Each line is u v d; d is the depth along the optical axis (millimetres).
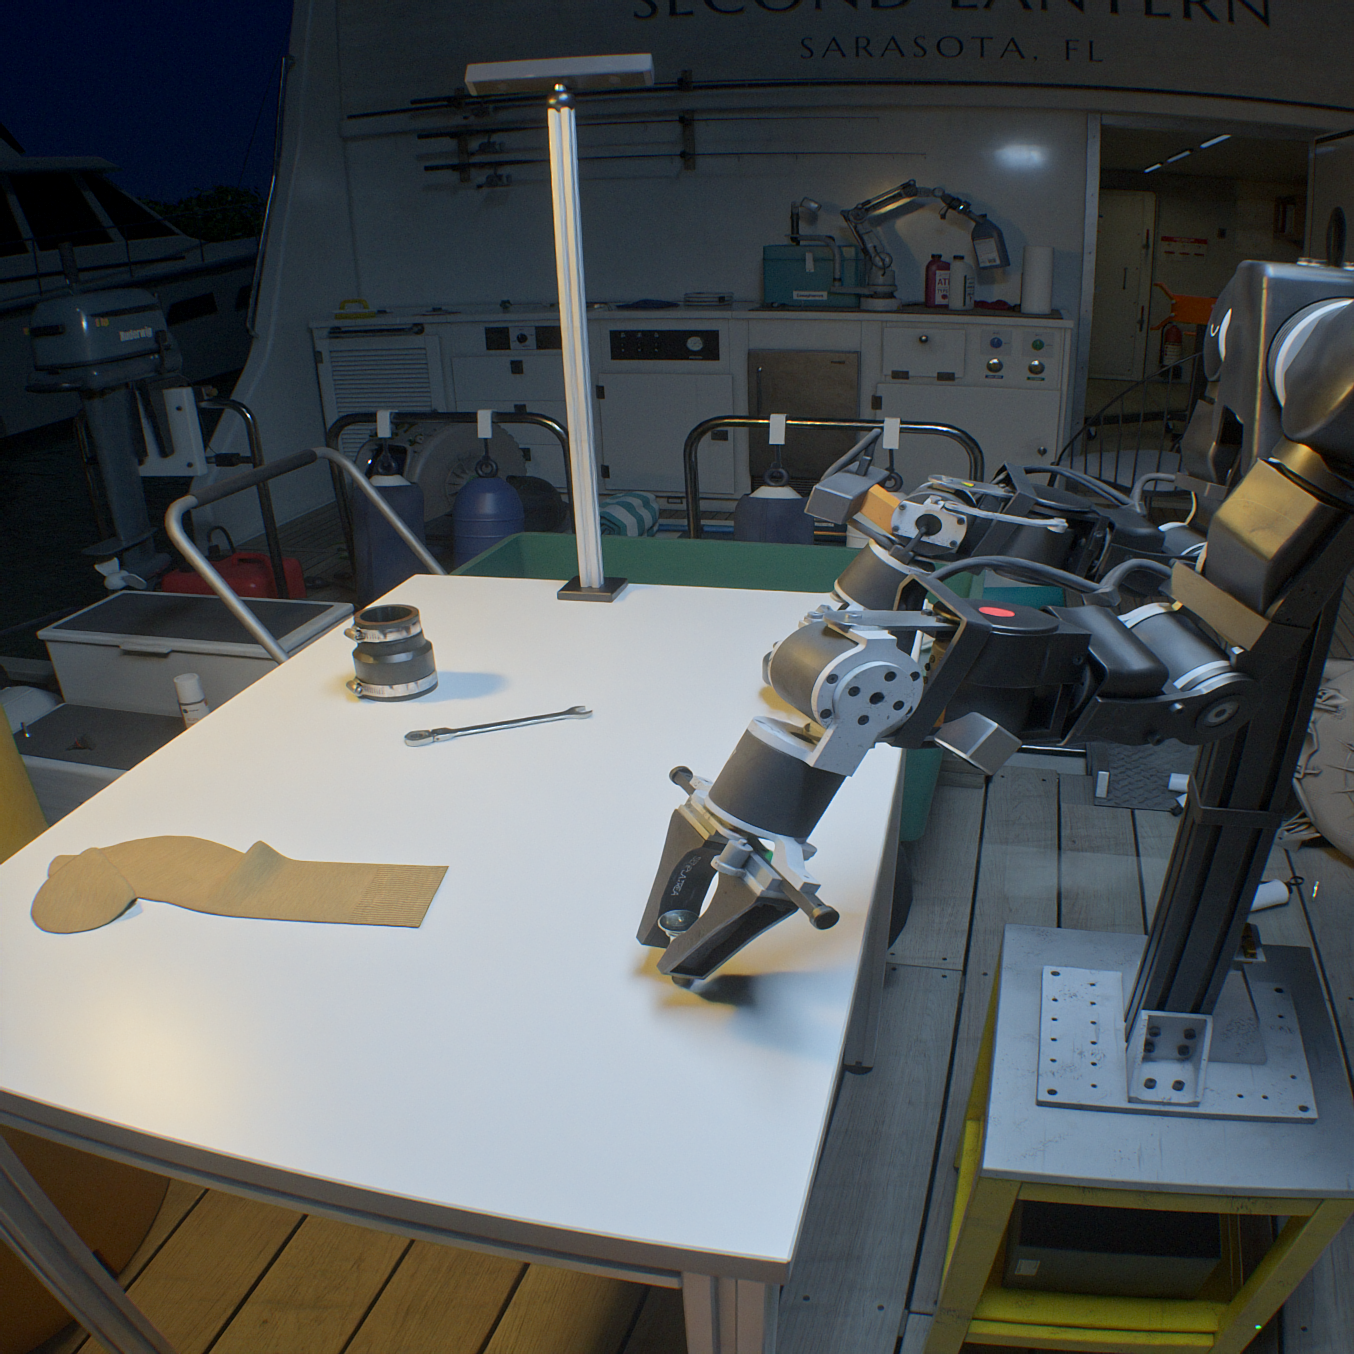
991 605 588
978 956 1758
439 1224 468
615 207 4316
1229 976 862
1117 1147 837
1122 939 1106
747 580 1985
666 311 3947
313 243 4366
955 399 3852
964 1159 1201
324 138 4272
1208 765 794
